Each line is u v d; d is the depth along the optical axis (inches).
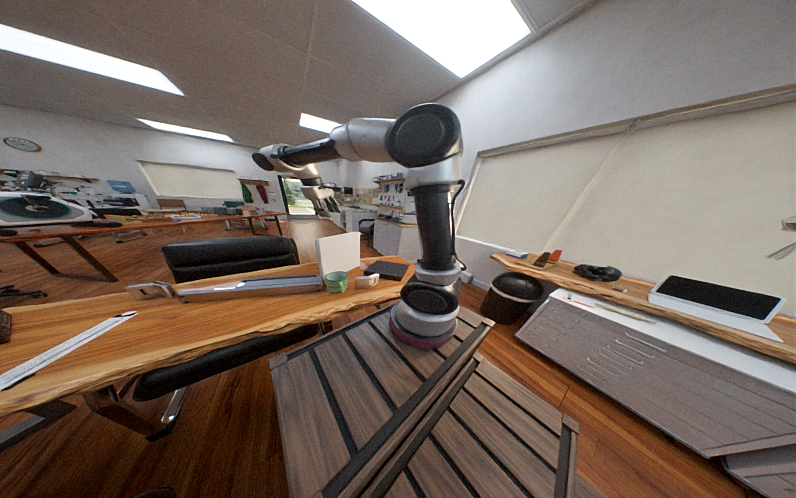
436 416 14.89
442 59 51.73
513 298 44.01
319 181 19.32
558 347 35.94
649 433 27.24
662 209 35.05
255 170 181.58
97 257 76.95
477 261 70.62
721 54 26.66
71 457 21.25
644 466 23.62
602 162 40.46
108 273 57.19
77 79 74.59
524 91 47.73
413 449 12.82
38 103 101.56
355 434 8.99
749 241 28.84
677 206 33.63
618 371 29.14
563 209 47.76
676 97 30.20
